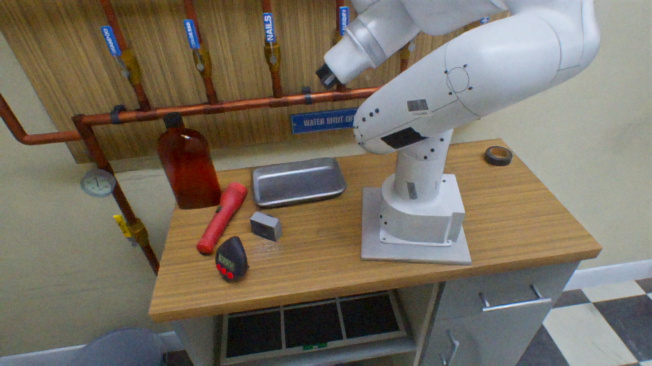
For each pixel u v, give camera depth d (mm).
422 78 374
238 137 846
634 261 1476
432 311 802
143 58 709
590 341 1352
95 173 755
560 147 1032
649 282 1529
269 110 815
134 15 661
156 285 648
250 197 815
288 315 990
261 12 687
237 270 618
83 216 947
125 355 1240
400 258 661
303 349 907
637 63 895
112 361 1222
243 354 914
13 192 873
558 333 1379
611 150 1068
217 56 726
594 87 922
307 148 914
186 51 712
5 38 654
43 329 1212
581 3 344
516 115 941
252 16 689
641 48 871
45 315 1169
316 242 710
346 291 646
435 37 765
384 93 441
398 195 662
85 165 856
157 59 713
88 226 969
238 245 620
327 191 817
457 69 335
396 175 651
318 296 643
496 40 318
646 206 1260
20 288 1078
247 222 757
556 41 334
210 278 655
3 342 1225
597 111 971
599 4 744
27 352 1279
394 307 992
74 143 798
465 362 956
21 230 946
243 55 732
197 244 682
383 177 851
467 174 848
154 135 813
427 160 589
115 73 719
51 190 885
